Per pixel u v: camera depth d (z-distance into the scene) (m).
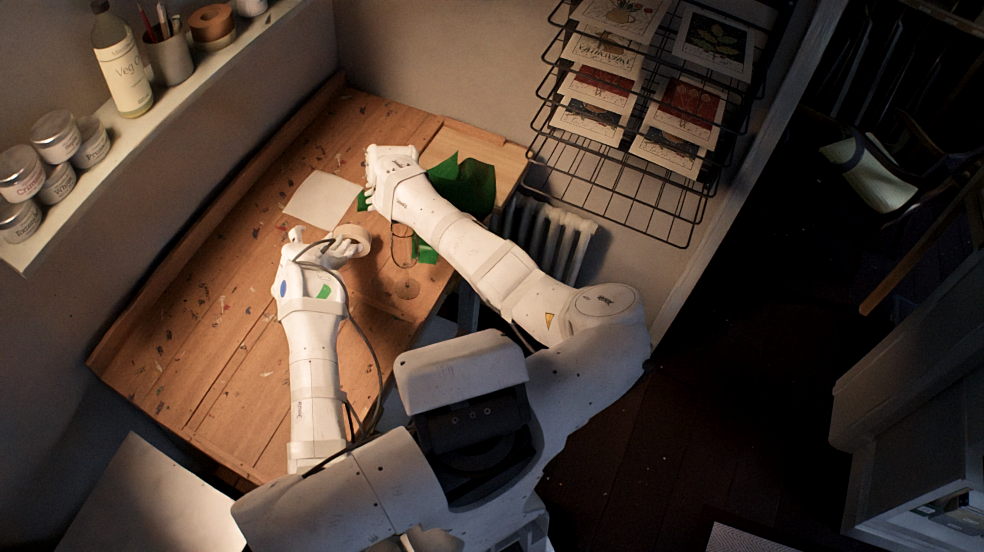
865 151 2.479
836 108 3.141
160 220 1.228
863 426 1.919
